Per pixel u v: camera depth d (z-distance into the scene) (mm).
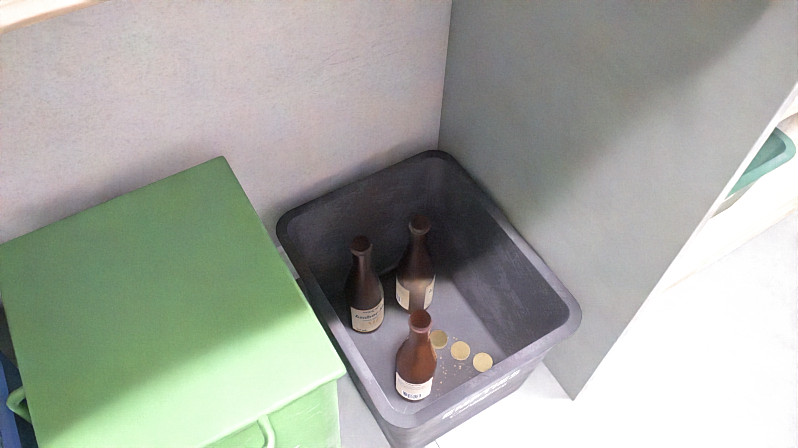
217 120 746
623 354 1006
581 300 811
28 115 611
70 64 596
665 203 598
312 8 700
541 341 757
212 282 601
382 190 928
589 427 934
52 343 560
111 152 697
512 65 728
